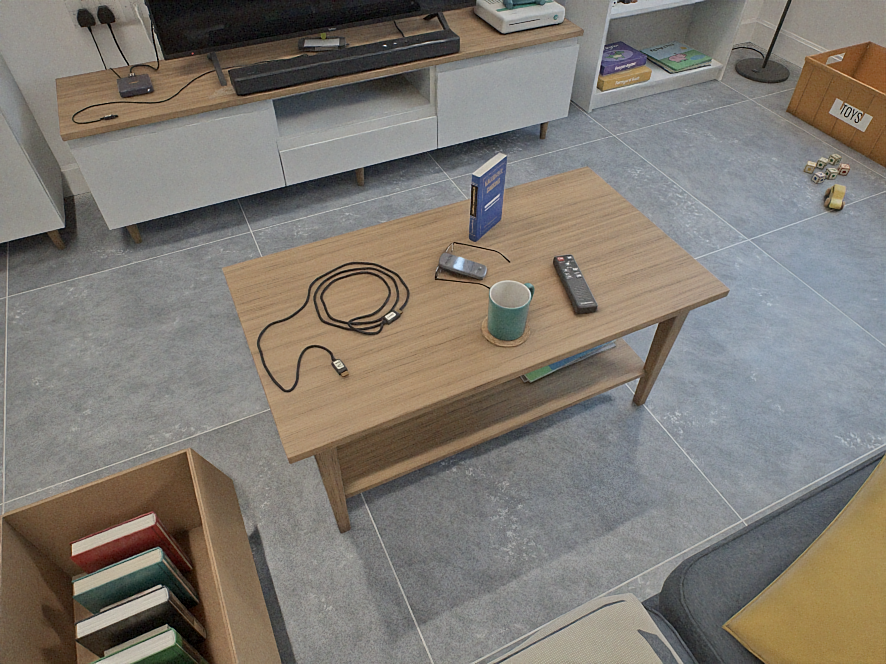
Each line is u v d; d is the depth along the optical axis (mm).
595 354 1609
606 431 1613
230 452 1568
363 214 2260
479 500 1478
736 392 1702
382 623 1285
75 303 1938
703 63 2928
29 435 1601
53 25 1965
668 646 860
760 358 1787
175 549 1271
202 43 1936
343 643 1258
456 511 1458
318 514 1452
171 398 1684
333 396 1132
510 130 2439
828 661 745
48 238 2162
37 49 1990
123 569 1124
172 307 1927
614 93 2783
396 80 2349
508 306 1247
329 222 2227
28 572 1155
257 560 1376
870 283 2009
